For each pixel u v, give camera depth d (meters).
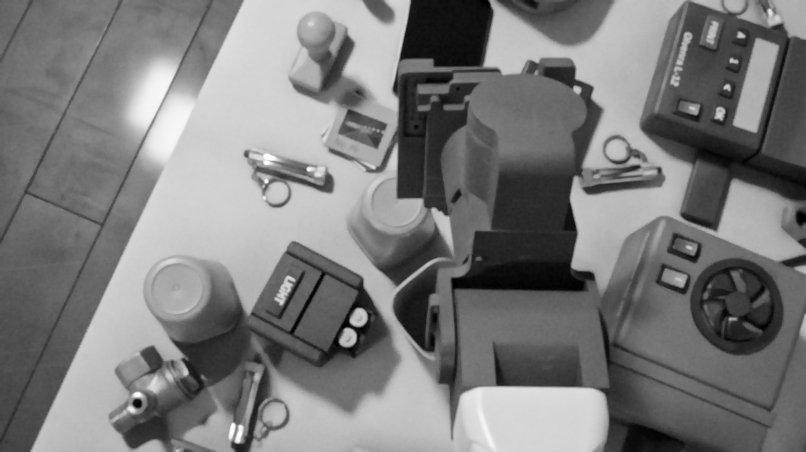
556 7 0.826
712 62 0.809
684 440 0.700
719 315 0.703
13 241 1.576
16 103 1.617
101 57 1.638
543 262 0.483
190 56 1.646
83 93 1.625
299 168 0.807
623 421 0.748
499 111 0.468
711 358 0.704
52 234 1.581
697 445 0.698
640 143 0.840
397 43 0.846
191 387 0.758
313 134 0.828
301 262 0.750
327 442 0.783
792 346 0.710
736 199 0.835
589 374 0.439
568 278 0.491
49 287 1.566
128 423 0.758
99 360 0.786
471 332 0.449
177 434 0.779
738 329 0.704
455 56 0.839
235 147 0.823
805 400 0.807
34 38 1.638
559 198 0.458
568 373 0.449
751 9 0.868
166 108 1.628
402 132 0.600
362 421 0.788
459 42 0.841
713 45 0.808
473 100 0.474
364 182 0.823
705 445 0.695
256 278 0.804
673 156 0.840
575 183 0.831
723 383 0.701
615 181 0.823
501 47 0.850
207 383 0.787
